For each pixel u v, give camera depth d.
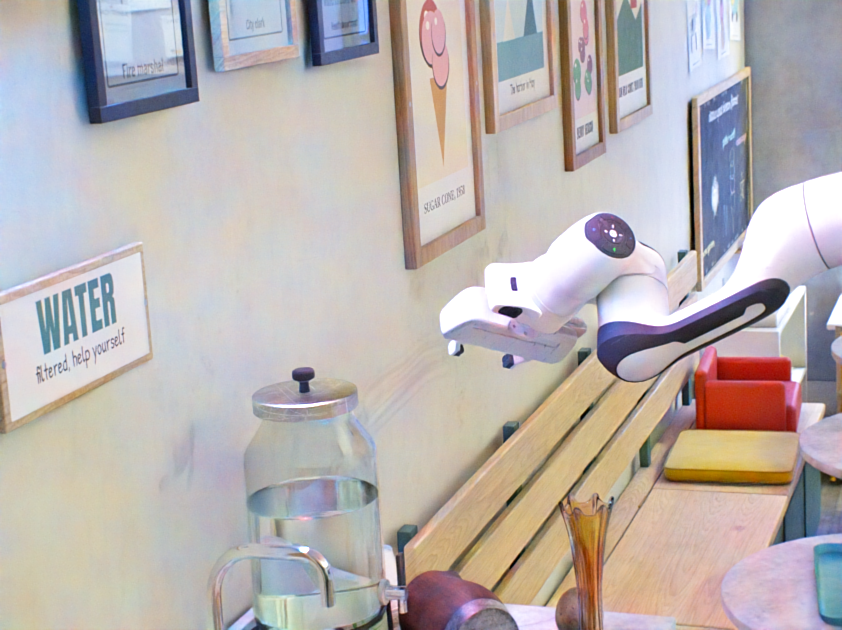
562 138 4.010
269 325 2.448
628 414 4.728
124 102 1.989
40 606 1.888
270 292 2.450
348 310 2.737
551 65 3.836
